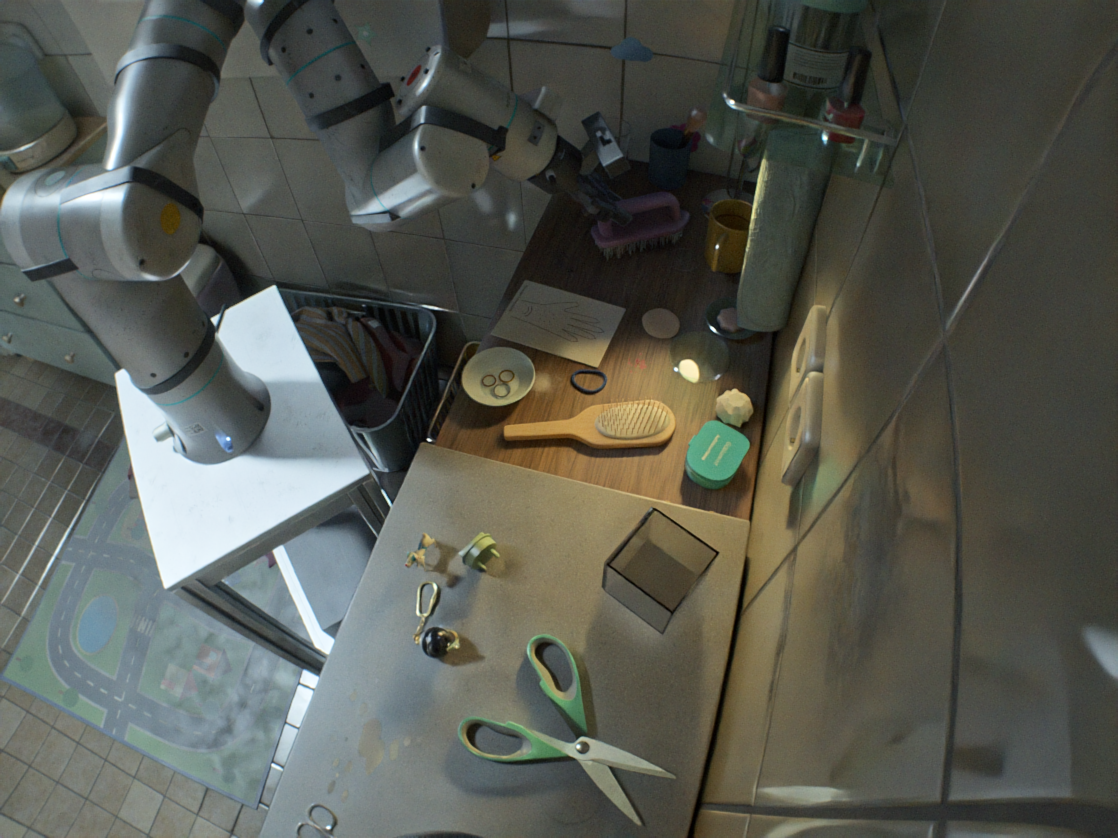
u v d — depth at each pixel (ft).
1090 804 0.343
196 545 2.365
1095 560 0.410
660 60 3.086
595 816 1.685
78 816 3.730
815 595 1.261
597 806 1.702
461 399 2.699
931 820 0.531
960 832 0.471
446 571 2.138
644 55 3.082
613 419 2.507
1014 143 0.670
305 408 2.738
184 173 1.705
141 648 4.524
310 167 4.395
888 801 0.638
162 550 2.349
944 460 0.783
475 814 1.690
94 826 3.698
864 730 0.792
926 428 0.873
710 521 2.222
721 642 1.979
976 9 0.813
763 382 2.718
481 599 2.082
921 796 0.567
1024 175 0.639
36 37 3.783
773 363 2.768
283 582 4.905
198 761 4.035
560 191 2.713
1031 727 0.428
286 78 2.209
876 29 1.561
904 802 0.599
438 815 1.686
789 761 1.079
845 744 0.843
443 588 2.104
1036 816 0.388
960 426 0.753
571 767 1.772
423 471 2.358
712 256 3.057
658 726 1.836
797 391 1.823
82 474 5.498
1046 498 0.509
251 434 2.627
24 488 5.403
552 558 2.160
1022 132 0.648
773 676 1.396
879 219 1.350
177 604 4.764
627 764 1.750
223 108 4.060
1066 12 0.557
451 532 2.219
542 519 2.242
